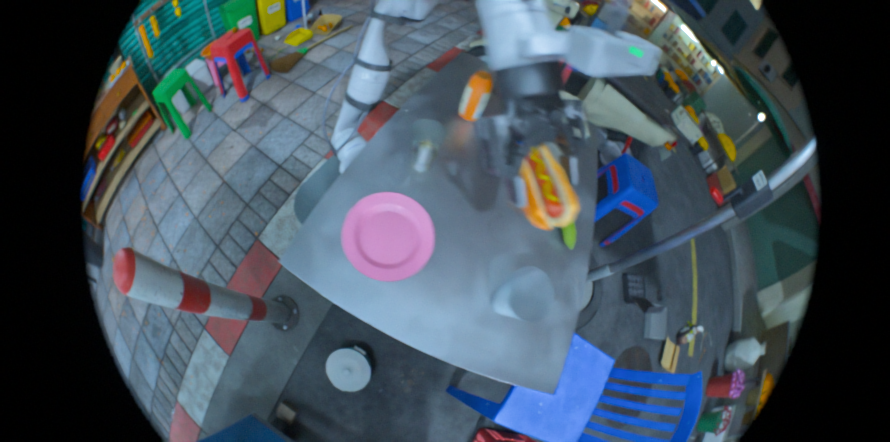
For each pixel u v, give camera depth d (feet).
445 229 1.574
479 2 0.618
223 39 3.121
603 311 4.092
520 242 1.657
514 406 1.883
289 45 5.664
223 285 2.704
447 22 8.137
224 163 3.579
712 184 8.802
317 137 4.375
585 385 2.110
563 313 1.484
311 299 3.105
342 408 2.469
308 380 2.531
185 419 1.152
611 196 3.769
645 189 3.435
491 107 2.248
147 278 0.575
